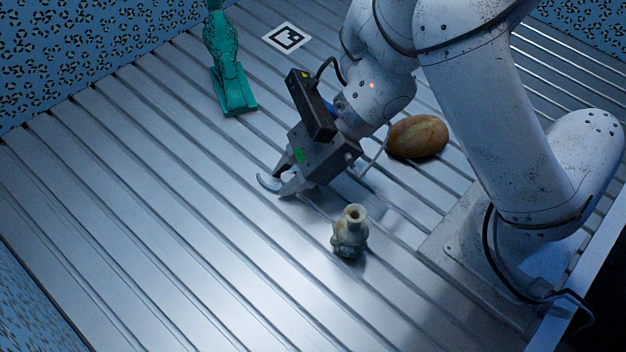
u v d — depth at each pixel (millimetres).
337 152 661
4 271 472
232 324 630
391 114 651
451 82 396
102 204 740
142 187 748
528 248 616
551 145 466
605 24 967
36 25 731
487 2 367
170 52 934
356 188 767
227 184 759
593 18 976
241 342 618
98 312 630
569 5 993
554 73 954
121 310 633
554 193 411
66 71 817
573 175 432
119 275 663
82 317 625
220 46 800
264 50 951
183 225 712
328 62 621
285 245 701
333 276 676
